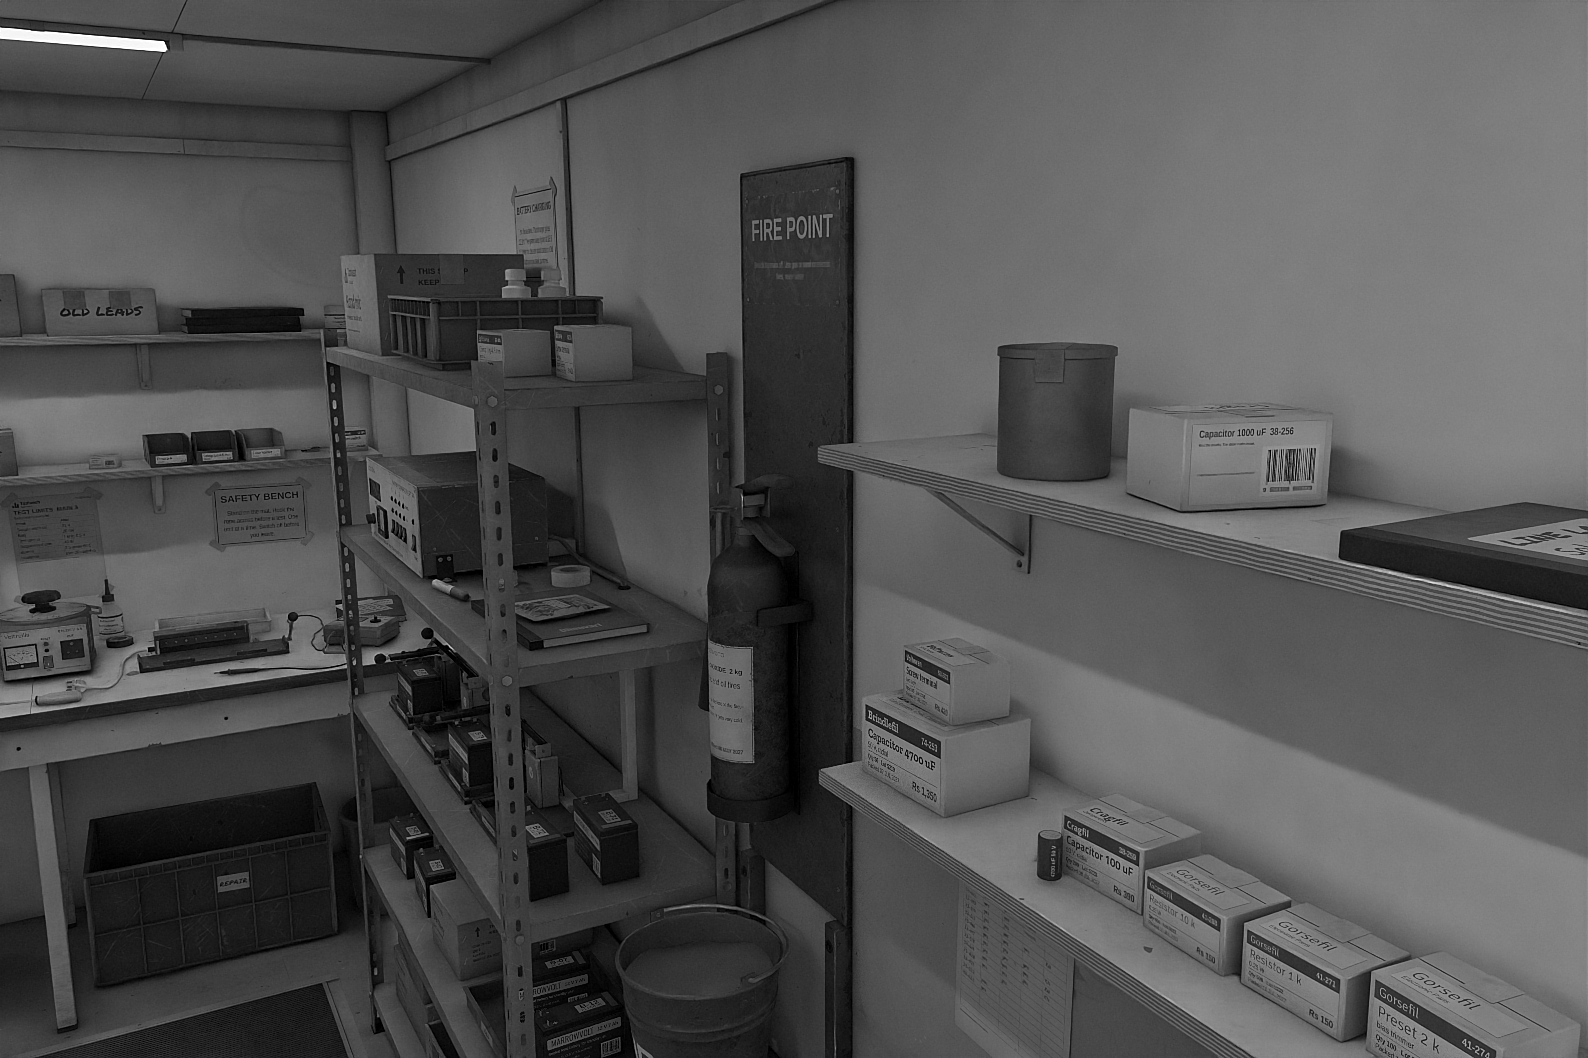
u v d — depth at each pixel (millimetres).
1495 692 957
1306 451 982
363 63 3004
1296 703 1115
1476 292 939
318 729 4158
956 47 1439
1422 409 984
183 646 3593
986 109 1403
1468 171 936
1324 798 1100
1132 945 1063
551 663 1946
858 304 1670
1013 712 1365
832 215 1680
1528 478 919
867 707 1410
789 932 2033
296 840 3627
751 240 1885
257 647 3580
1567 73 871
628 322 2372
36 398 3643
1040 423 1118
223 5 2371
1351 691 1065
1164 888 1064
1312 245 1055
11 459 3468
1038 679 1421
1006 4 1358
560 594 2295
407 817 3133
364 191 3895
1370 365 1019
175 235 3735
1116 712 1315
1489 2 912
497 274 2676
